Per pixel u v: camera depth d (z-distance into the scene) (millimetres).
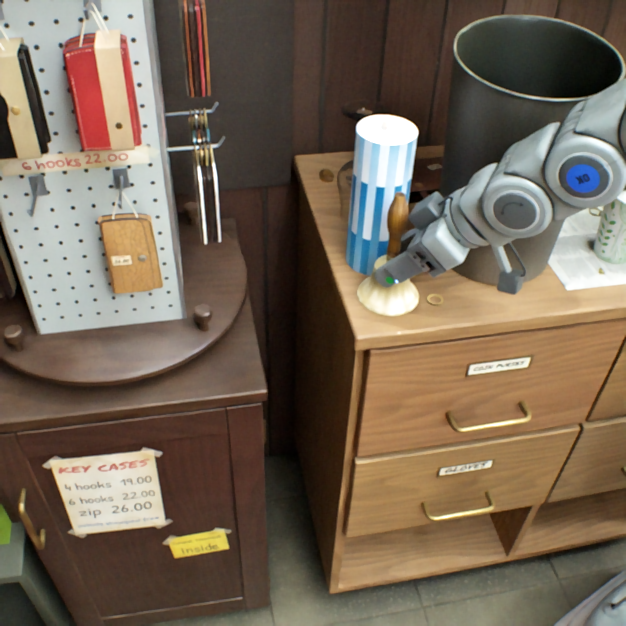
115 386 946
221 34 1016
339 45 1067
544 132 673
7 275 901
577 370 1015
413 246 778
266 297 1403
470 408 1028
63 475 1001
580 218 1064
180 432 975
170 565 1242
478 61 902
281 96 1103
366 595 1510
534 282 946
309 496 1567
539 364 986
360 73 1106
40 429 921
